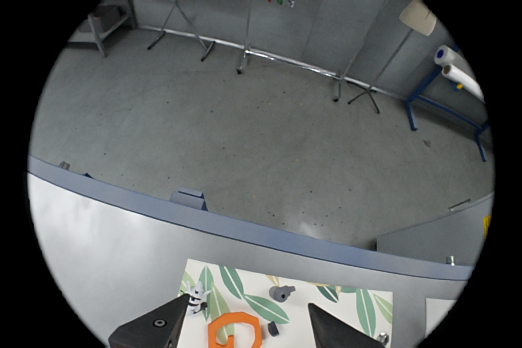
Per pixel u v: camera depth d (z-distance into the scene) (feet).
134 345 0.244
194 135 5.149
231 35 6.788
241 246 1.229
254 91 6.190
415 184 5.640
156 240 1.162
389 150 6.047
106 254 1.074
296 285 1.175
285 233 1.310
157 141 4.904
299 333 1.059
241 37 6.792
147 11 6.360
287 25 6.136
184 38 6.899
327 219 4.722
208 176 4.718
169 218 1.234
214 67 6.405
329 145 5.721
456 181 6.032
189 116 5.387
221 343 0.981
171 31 6.946
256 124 5.630
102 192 1.227
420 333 1.120
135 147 4.736
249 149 5.229
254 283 1.146
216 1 5.836
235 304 1.081
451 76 4.822
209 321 1.021
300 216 4.648
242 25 6.408
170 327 0.307
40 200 1.110
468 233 2.396
